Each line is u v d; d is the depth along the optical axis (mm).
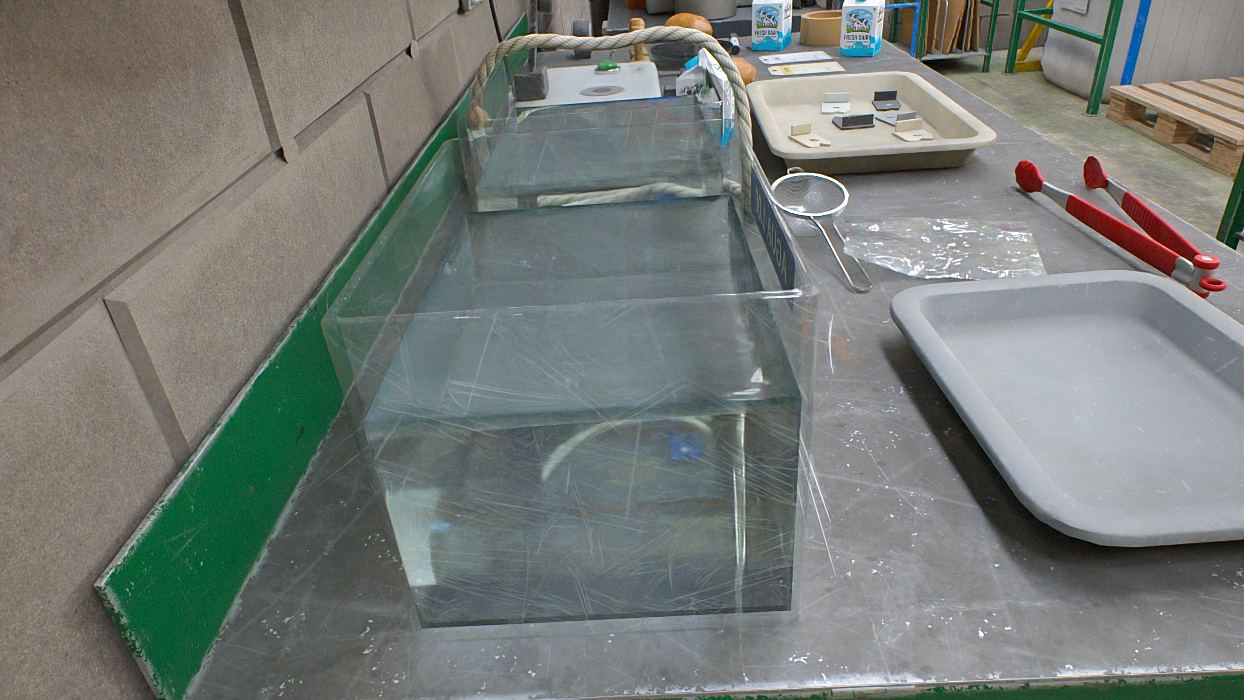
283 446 461
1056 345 544
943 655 345
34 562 293
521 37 692
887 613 366
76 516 315
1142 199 762
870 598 374
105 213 347
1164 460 436
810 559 398
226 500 397
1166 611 356
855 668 343
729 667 347
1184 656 336
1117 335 550
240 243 454
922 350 503
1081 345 542
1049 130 3772
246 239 462
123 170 361
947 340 560
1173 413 471
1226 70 3891
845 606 371
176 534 355
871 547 402
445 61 988
